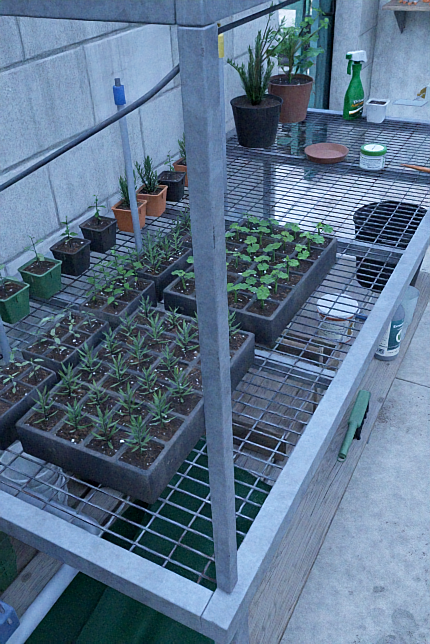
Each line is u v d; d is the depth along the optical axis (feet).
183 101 1.326
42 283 4.114
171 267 4.132
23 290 3.932
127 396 2.910
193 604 2.363
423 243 4.638
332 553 5.450
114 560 2.534
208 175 1.397
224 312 1.657
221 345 1.694
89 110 5.064
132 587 2.474
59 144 4.870
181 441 2.869
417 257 4.470
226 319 1.681
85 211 5.359
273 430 5.270
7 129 4.347
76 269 4.403
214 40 1.266
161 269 4.121
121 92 3.921
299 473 2.867
